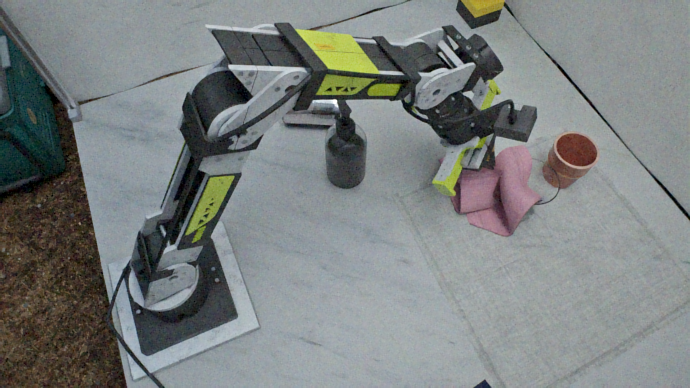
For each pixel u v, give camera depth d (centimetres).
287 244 80.7
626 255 79.4
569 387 69.7
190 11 88.5
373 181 86.5
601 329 73.5
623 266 78.5
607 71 88.6
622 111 88.3
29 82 180.6
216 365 71.4
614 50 85.4
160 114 93.9
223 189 52.5
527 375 70.4
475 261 79.0
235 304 74.5
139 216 83.2
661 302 75.6
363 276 77.9
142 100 95.6
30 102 173.0
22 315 161.0
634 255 79.4
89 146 90.3
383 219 82.8
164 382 70.2
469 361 71.5
